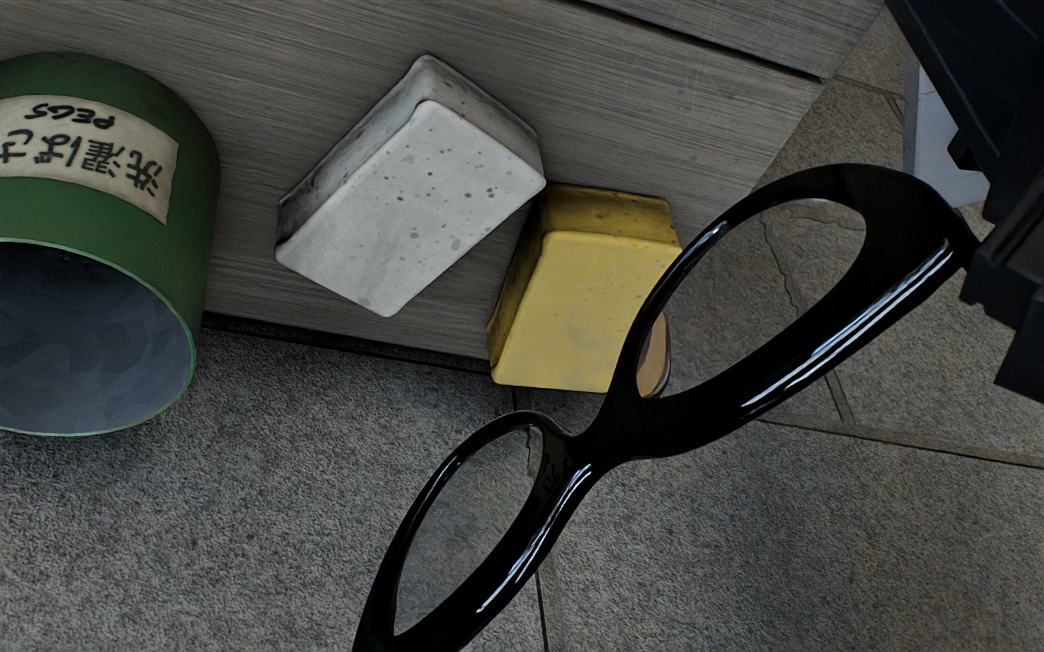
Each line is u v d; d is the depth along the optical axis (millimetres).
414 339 458
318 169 371
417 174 345
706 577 445
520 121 367
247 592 359
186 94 348
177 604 347
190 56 337
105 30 327
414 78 341
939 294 690
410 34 340
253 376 422
